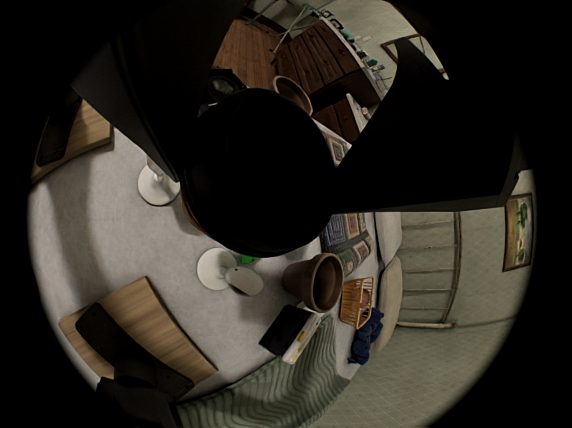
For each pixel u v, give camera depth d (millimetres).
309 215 57
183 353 158
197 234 226
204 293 219
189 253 214
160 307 157
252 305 273
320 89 941
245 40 1117
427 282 883
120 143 144
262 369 240
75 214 92
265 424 189
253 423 173
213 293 229
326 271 330
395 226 735
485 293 442
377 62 827
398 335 896
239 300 258
